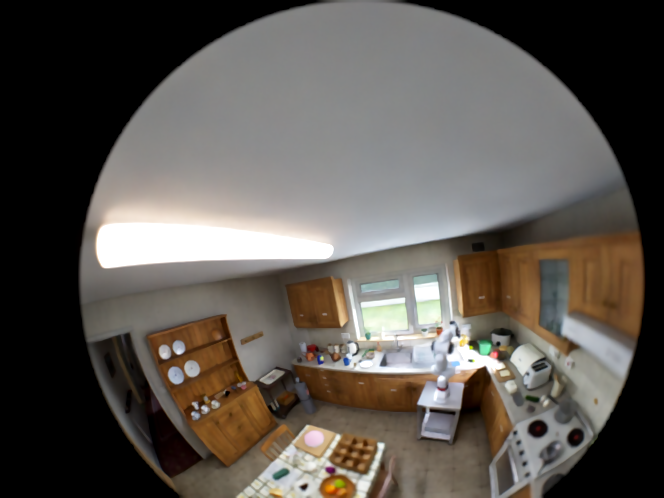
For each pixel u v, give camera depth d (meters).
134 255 0.151
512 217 0.913
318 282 2.381
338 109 0.160
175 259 0.509
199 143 0.114
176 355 1.011
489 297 1.629
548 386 0.627
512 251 1.192
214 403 1.127
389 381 1.875
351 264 2.521
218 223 0.406
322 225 0.745
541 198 0.467
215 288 1.815
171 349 0.984
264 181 0.301
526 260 0.984
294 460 0.704
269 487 0.408
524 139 0.159
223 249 0.463
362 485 0.537
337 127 0.201
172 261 0.512
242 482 0.540
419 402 1.346
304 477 0.586
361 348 2.614
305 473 0.628
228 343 1.822
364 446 0.896
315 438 0.995
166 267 0.540
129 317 0.507
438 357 1.230
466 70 0.061
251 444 1.201
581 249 0.340
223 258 0.840
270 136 0.179
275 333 2.788
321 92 0.121
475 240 1.884
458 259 1.724
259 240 0.599
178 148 0.091
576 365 0.403
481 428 1.166
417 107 0.160
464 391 1.551
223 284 1.953
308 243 0.960
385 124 0.204
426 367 1.732
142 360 0.540
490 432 0.914
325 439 0.999
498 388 0.990
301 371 2.380
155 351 0.757
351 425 1.820
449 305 2.223
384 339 2.463
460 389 1.339
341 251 1.715
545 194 0.410
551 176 0.253
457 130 0.204
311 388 2.366
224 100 0.071
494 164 0.301
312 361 2.363
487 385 1.336
